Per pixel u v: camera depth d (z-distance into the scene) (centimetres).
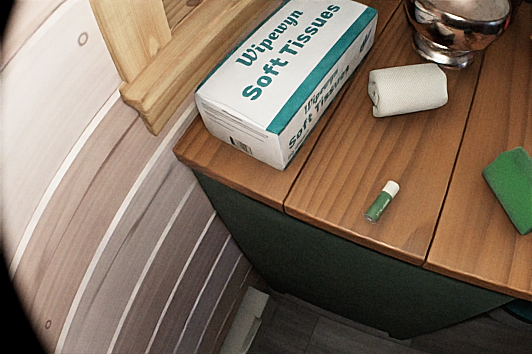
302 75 37.8
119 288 34.4
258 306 88.5
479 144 45.9
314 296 86.8
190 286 56.0
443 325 66.9
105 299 31.4
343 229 37.0
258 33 40.5
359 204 38.8
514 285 36.3
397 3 59.7
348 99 46.3
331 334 104.6
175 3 35.0
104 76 25.3
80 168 25.0
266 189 37.7
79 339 25.7
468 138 46.1
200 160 38.0
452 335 110.4
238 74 36.5
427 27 45.0
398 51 52.8
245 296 89.2
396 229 37.9
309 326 104.8
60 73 19.5
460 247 37.9
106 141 28.2
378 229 37.6
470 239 38.6
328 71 38.9
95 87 24.5
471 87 51.2
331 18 43.7
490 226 39.8
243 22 44.9
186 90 38.2
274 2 53.5
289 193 38.1
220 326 76.3
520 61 56.8
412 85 42.3
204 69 40.4
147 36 27.8
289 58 38.9
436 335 109.7
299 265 63.0
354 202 38.8
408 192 40.5
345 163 41.2
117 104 28.4
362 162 41.6
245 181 37.7
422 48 52.1
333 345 102.7
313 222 38.2
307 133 41.0
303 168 40.0
